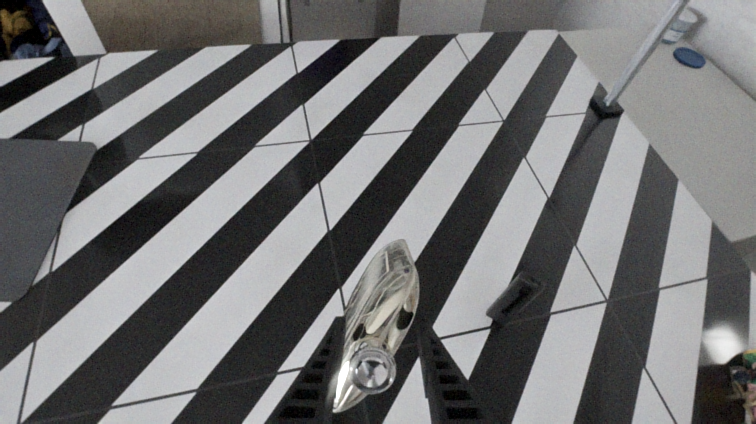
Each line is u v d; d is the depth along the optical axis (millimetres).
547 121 930
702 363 631
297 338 597
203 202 717
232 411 534
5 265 613
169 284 625
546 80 1021
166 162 760
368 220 728
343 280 657
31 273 610
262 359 575
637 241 757
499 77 1009
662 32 806
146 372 551
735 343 656
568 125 929
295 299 631
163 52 944
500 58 1056
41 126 782
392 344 189
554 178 829
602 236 756
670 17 779
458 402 135
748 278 732
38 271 616
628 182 843
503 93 973
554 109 957
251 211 716
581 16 2009
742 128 1240
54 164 730
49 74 868
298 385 144
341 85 934
